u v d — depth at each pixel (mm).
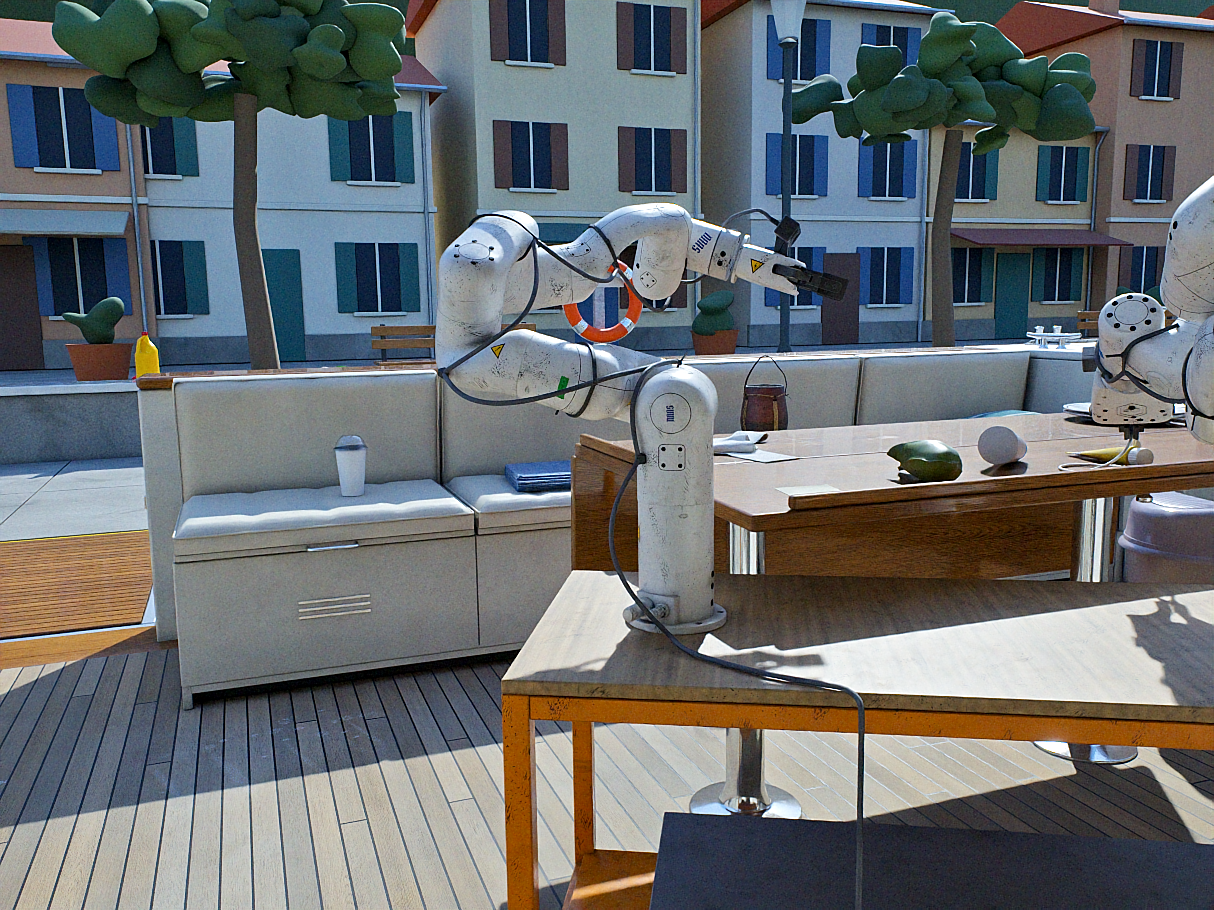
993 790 2050
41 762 2254
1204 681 1046
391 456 3055
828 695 1029
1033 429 2058
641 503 1235
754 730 1927
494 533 2744
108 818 1997
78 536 4564
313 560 2585
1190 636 1185
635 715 1062
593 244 1421
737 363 3403
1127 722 994
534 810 1108
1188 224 1035
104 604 3476
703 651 1154
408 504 2699
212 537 2477
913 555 2288
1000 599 1341
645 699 1060
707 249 1529
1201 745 987
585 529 2001
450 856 1831
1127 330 1280
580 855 1555
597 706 1066
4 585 3748
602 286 7880
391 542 2637
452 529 2681
